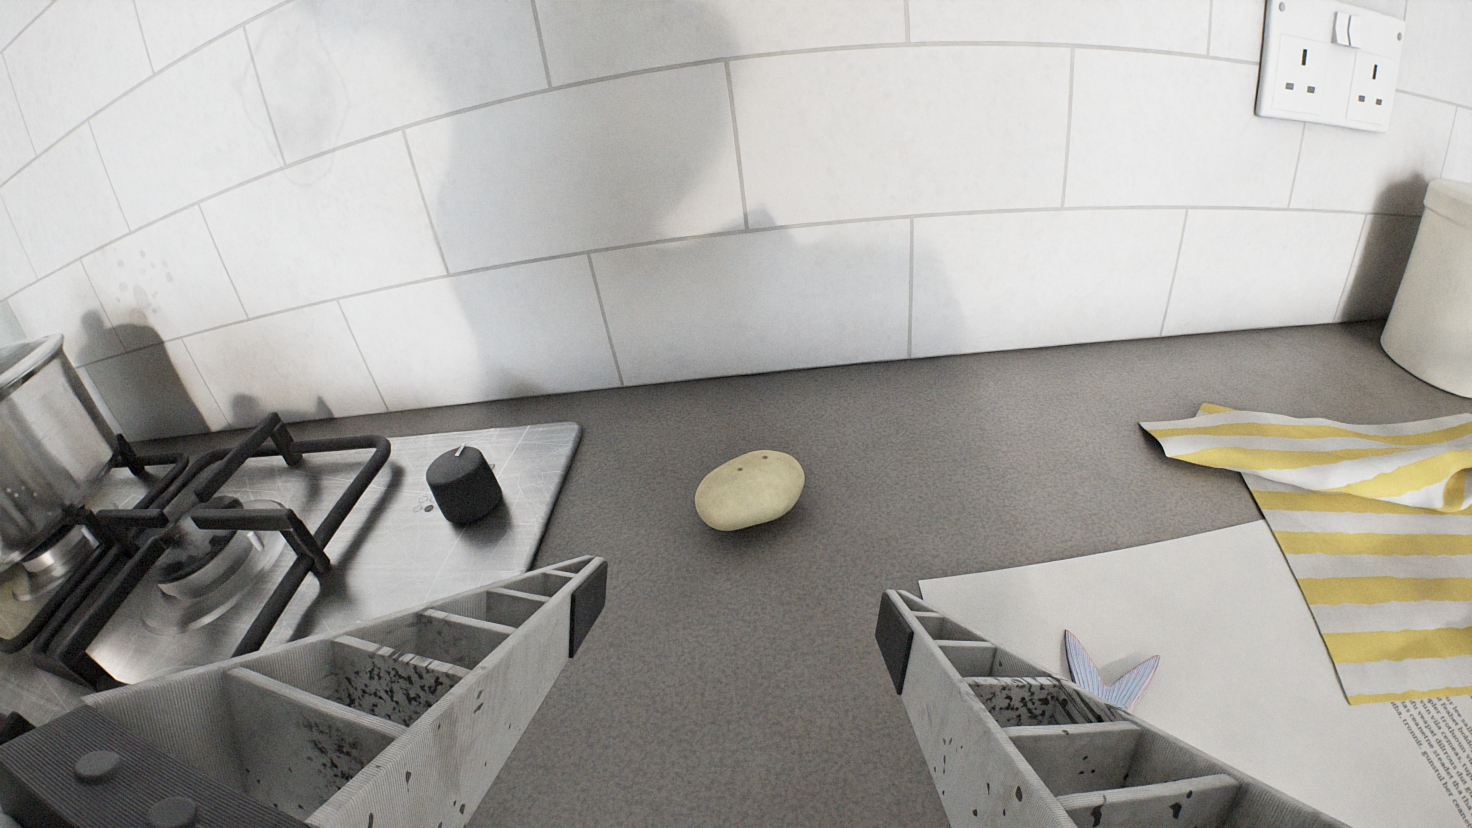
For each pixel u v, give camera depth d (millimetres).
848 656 205
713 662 210
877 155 308
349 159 301
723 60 281
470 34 267
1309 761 126
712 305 361
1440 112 248
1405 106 252
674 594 240
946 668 85
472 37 268
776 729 183
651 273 349
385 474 328
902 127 299
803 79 286
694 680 203
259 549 269
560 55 277
